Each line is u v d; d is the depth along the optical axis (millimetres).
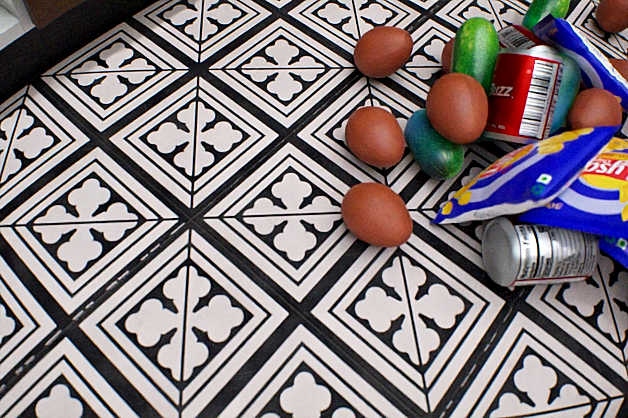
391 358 409
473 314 433
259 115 536
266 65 575
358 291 438
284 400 388
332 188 493
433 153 466
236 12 621
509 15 655
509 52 431
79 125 515
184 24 604
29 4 424
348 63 585
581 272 409
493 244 432
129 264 439
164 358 399
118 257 441
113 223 459
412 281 446
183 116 529
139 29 596
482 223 482
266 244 456
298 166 504
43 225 453
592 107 452
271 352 406
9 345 394
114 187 479
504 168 401
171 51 578
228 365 399
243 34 600
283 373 398
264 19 617
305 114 541
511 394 399
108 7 575
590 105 454
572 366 413
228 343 408
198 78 559
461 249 466
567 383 405
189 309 421
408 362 409
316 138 524
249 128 526
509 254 405
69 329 406
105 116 523
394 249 461
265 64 576
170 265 440
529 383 404
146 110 530
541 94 424
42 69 553
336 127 534
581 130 386
